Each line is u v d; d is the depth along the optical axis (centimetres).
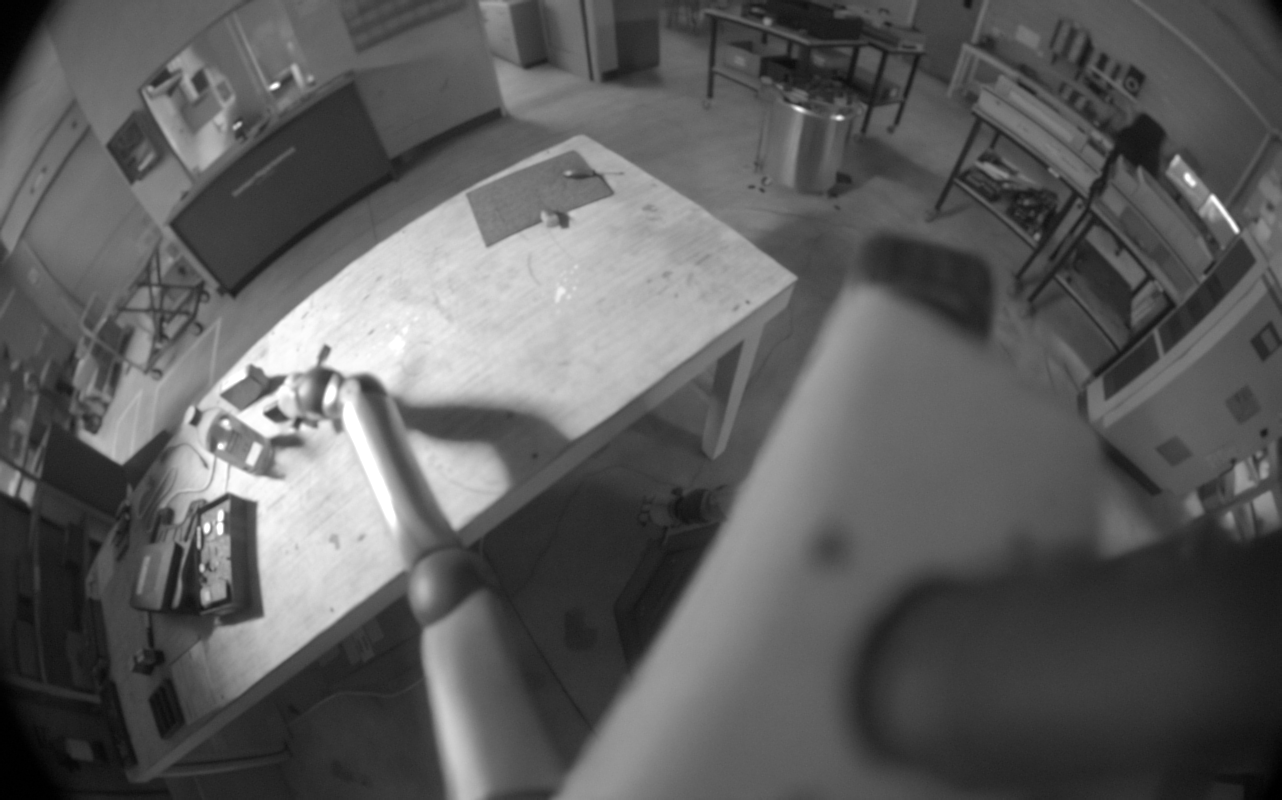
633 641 94.6
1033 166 270.6
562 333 67.5
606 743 10.6
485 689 23.8
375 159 219.2
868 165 234.0
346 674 75.7
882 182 224.4
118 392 169.1
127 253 216.3
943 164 245.0
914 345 15.2
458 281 74.6
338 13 135.2
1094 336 167.7
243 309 194.5
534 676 108.3
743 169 225.3
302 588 46.2
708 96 256.6
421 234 83.0
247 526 50.1
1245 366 42.1
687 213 81.5
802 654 10.2
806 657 10.1
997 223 212.5
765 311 73.5
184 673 32.2
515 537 130.2
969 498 12.1
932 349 15.1
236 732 75.6
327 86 157.0
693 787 8.4
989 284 20.7
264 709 86.3
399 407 61.6
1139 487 120.5
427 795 83.0
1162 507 112.0
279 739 80.4
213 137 196.6
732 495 72.4
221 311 197.3
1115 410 113.0
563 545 129.0
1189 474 84.6
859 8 179.9
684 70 314.7
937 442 13.1
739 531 13.5
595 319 68.6
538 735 22.0
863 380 14.5
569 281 73.0
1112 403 116.4
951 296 20.6
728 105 272.6
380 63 183.8
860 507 12.2
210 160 192.6
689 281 72.2
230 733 74.1
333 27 140.6
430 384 63.5
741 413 150.2
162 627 35.5
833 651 10.2
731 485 75.1
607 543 129.4
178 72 100.2
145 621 33.4
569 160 93.1
